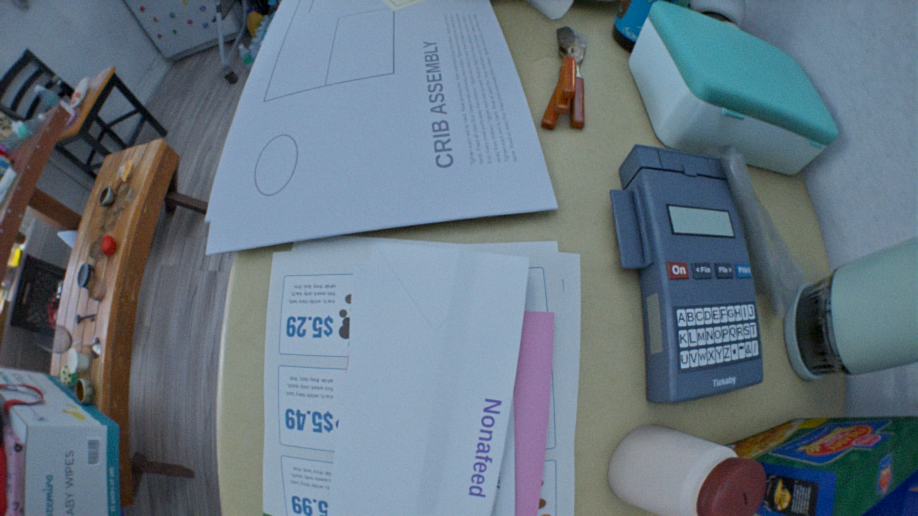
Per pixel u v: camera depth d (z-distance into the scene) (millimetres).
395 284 228
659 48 249
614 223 259
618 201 243
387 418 200
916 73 98
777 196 273
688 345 190
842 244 228
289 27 332
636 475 164
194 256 1228
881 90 140
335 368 224
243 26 1595
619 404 215
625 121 295
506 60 299
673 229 216
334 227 243
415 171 258
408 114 276
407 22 322
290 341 229
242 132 276
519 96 283
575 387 219
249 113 284
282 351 227
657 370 203
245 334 231
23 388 368
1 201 442
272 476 195
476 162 260
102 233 747
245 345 228
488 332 208
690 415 208
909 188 130
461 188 253
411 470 187
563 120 293
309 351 227
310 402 215
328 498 192
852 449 86
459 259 222
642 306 233
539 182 255
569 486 196
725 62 209
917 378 113
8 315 650
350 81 291
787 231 259
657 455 159
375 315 223
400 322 219
